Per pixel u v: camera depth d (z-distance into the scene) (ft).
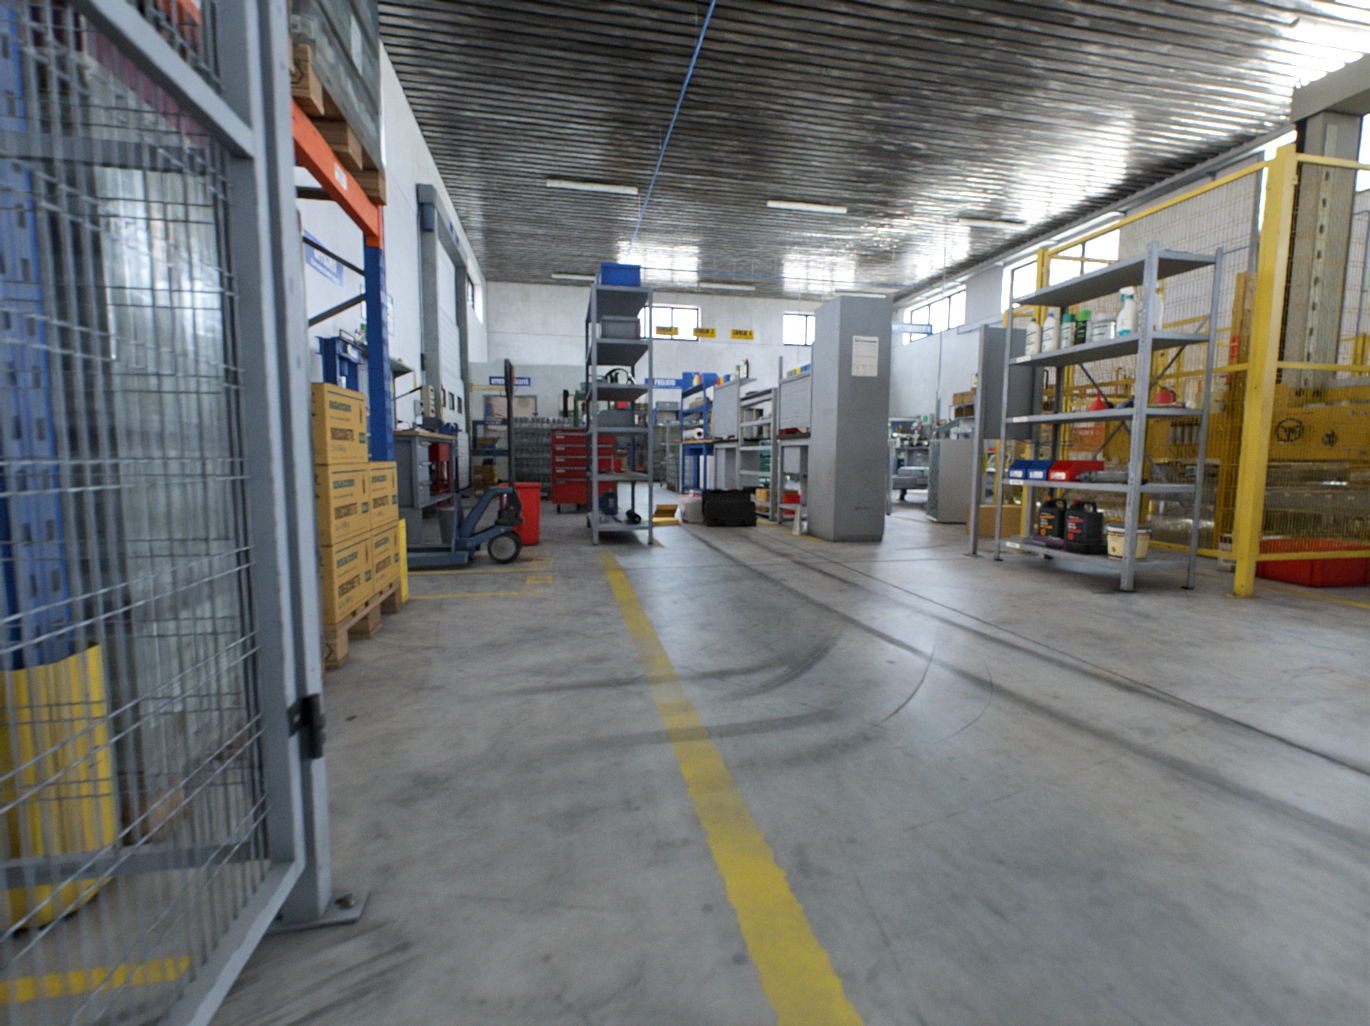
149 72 1.897
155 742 3.497
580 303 56.835
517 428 28.895
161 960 1.946
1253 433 9.730
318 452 6.137
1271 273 9.456
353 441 6.910
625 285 14.811
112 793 1.743
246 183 2.453
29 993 2.538
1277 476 13.778
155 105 1.968
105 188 2.554
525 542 14.840
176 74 1.950
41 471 1.517
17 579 2.622
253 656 2.790
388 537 8.260
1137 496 10.103
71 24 2.479
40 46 3.014
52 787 2.875
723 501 19.379
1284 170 9.270
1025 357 12.405
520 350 56.162
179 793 2.043
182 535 3.775
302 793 2.846
